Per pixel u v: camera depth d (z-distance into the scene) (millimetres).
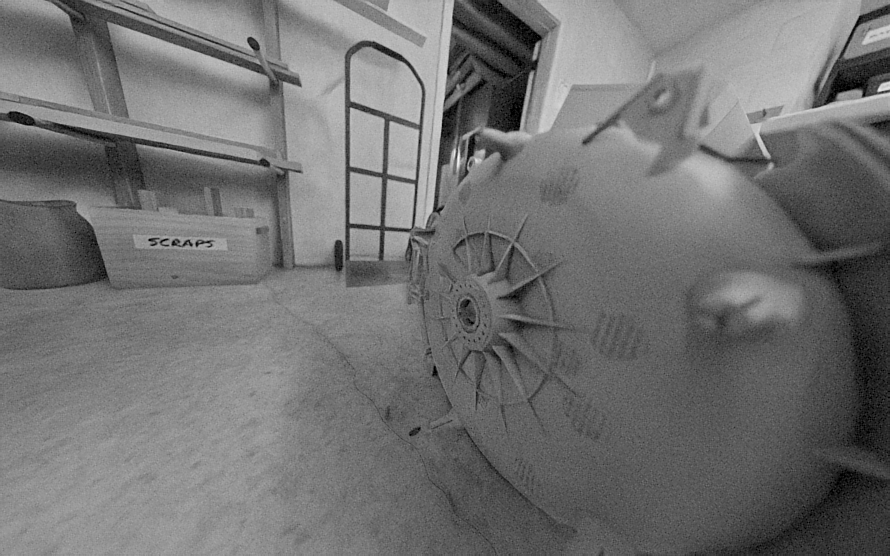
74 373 406
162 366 446
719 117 408
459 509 280
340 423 372
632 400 138
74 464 278
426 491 294
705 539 126
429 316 437
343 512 264
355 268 1186
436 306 410
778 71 1587
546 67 1695
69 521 232
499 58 2250
